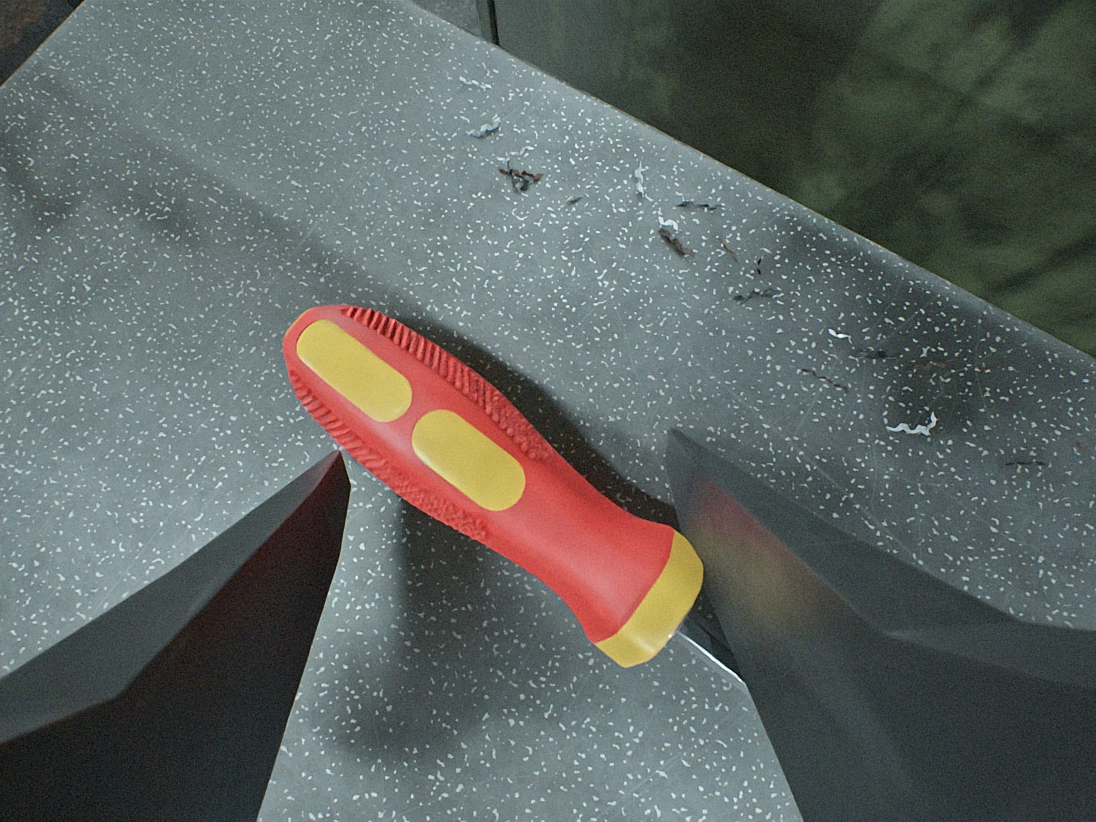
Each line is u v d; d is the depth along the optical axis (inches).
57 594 4.69
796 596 2.70
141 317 5.22
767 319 4.94
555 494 3.72
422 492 3.76
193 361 5.10
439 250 5.23
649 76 11.18
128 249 5.39
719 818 4.11
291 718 4.39
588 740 4.26
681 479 3.95
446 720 4.34
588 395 4.86
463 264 5.19
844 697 2.45
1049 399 4.67
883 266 5.00
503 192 5.34
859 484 4.59
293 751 4.34
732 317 4.96
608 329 4.99
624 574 3.56
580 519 3.69
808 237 5.09
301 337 4.01
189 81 5.79
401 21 5.84
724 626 3.55
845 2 7.91
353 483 4.78
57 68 5.91
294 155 5.54
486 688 4.38
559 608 4.48
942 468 4.59
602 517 3.76
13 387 5.12
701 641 3.78
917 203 10.10
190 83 5.79
